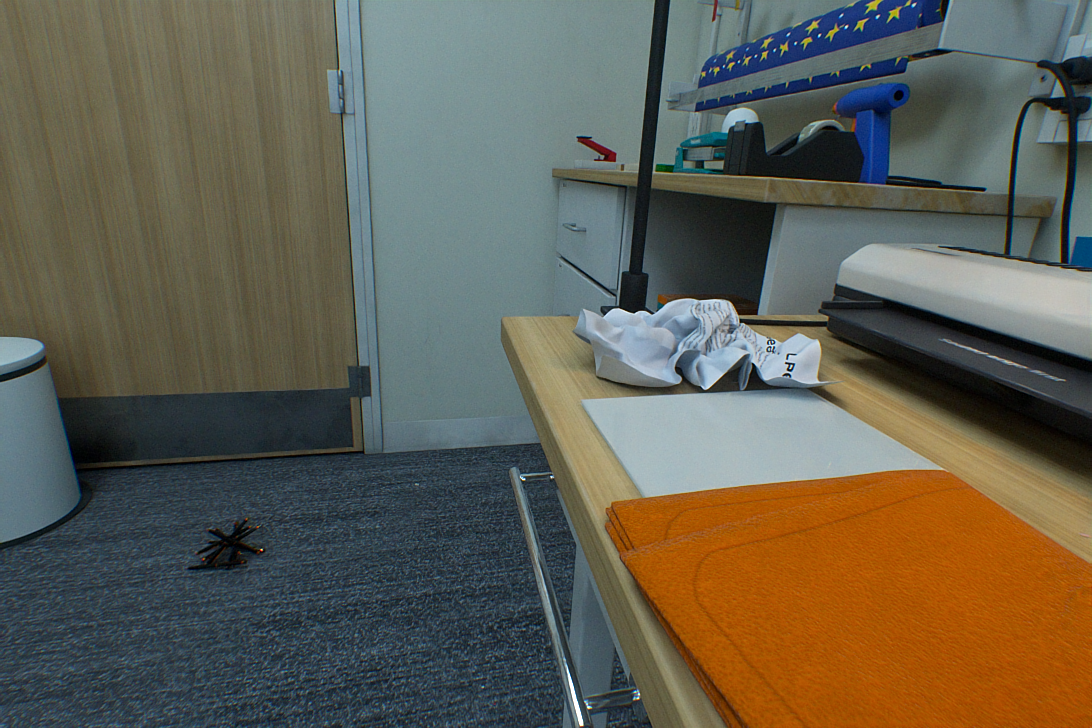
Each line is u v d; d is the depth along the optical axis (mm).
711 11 1481
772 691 133
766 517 203
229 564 1189
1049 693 142
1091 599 177
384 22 1357
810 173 621
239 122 1341
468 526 1389
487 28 1416
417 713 910
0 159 1251
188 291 1432
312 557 1248
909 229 634
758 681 136
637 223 488
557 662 333
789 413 323
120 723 865
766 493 225
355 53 1353
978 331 383
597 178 1130
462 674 985
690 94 1220
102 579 1147
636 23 1501
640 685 169
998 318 348
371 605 1124
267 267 1460
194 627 1046
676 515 207
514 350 421
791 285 619
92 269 1364
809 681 136
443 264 1581
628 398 330
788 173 616
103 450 1505
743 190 603
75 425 1467
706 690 145
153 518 1344
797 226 597
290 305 1505
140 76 1265
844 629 157
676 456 265
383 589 1168
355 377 1612
